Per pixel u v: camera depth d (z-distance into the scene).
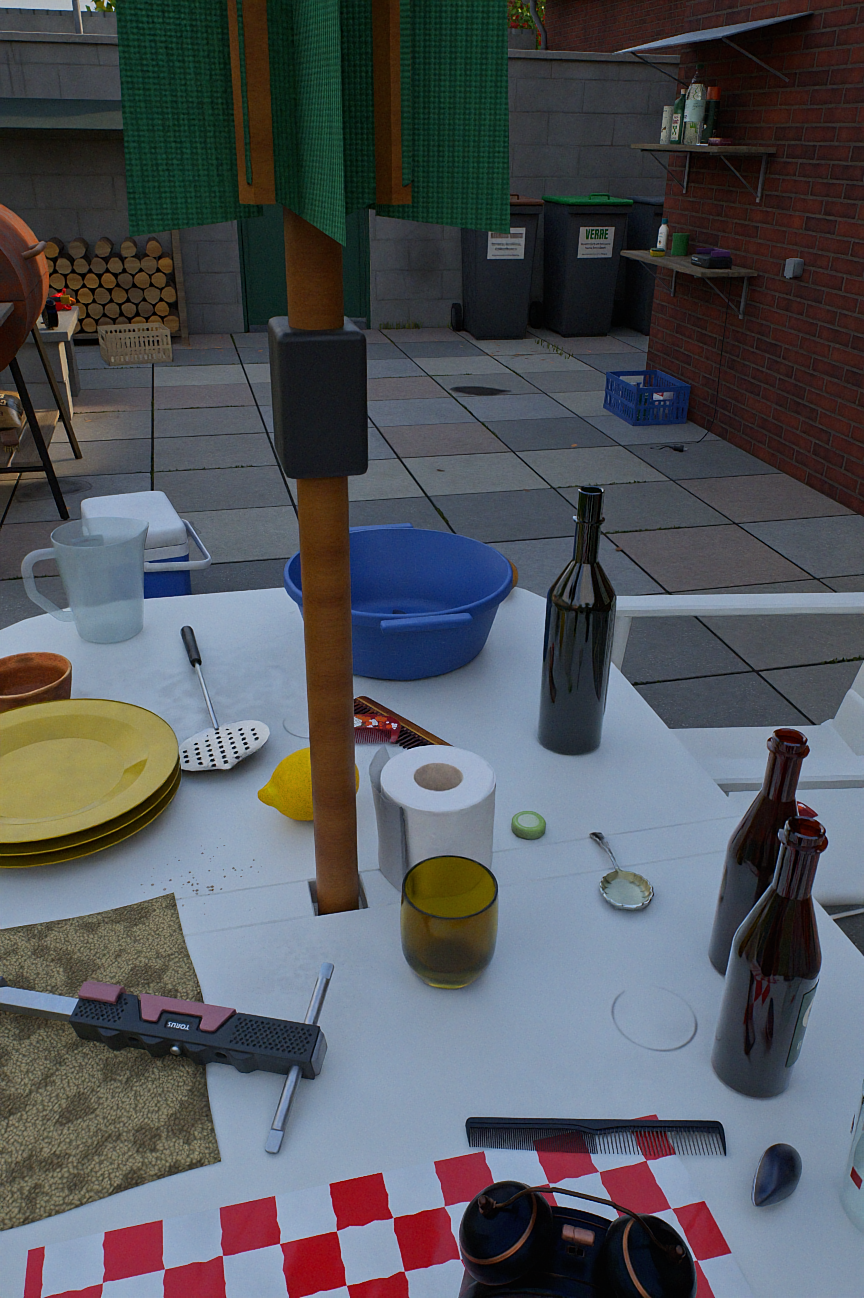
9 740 1.058
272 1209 0.643
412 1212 0.643
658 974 0.830
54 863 0.944
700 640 2.979
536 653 1.339
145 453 4.600
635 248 7.426
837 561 3.553
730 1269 0.614
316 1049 0.719
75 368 5.550
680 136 4.814
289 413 0.676
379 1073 0.739
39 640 1.351
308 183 0.583
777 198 4.339
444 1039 0.768
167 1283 0.601
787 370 4.391
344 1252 0.619
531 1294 0.484
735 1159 0.681
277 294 7.339
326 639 0.773
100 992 0.753
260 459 4.547
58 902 0.896
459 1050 0.759
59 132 6.513
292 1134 0.693
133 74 0.542
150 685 1.247
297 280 0.655
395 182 0.581
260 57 0.539
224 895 0.908
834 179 3.960
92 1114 0.704
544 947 0.856
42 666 1.206
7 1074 0.732
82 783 1.002
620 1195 0.655
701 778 1.085
